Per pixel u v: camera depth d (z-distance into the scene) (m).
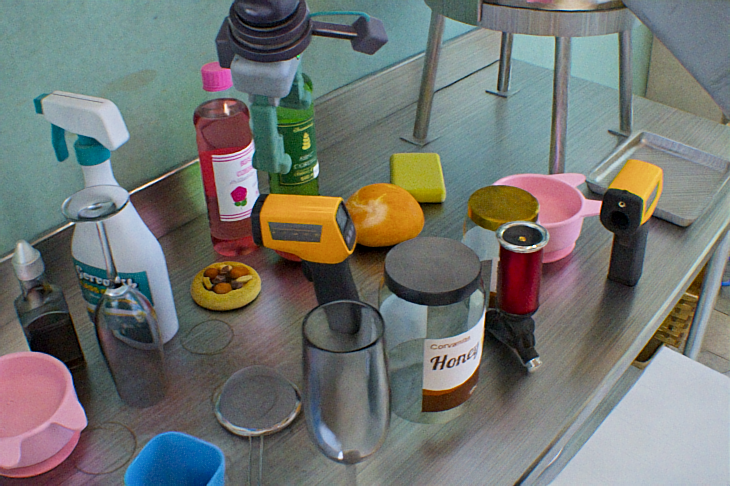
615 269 0.843
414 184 1.006
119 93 0.853
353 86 1.140
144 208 0.926
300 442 0.681
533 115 1.222
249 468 0.652
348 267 0.765
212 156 0.843
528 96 1.285
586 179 1.009
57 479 0.644
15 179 0.788
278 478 0.647
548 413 0.696
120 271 0.735
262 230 0.729
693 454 0.689
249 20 0.582
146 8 0.835
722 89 0.368
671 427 0.721
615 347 0.765
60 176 0.832
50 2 0.740
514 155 1.111
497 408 0.705
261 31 0.591
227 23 0.632
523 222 0.714
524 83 1.332
